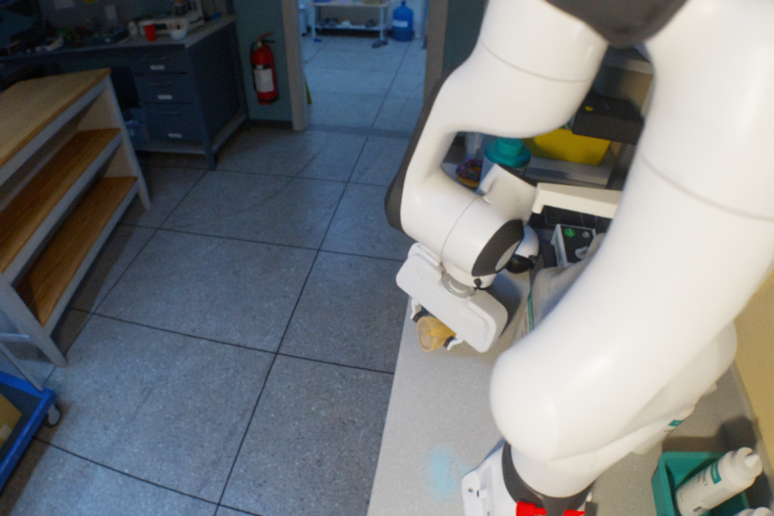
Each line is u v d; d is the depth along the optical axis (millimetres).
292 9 2655
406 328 804
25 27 2938
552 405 285
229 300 2030
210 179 2789
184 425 1559
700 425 642
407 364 747
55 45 2387
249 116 3280
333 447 1526
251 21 2748
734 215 194
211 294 2055
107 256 2239
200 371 1740
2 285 1341
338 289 2095
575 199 471
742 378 631
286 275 2157
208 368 1753
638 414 286
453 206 531
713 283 220
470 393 706
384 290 2094
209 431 1548
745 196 186
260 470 1450
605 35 212
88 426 1519
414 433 654
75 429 1503
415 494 584
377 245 2327
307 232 2398
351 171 2855
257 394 1675
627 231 257
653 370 260
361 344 1865
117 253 2258
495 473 521
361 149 3071
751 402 595
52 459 1401
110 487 1354
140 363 1752
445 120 433
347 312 1993
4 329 1513
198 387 1685
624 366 267
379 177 2806
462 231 522
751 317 633
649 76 1126
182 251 2275
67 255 1868
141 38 2366
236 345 1844
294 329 1916
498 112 370
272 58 2824
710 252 212
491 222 516
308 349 1840
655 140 223
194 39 2294
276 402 1653
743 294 224
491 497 518
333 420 1605
